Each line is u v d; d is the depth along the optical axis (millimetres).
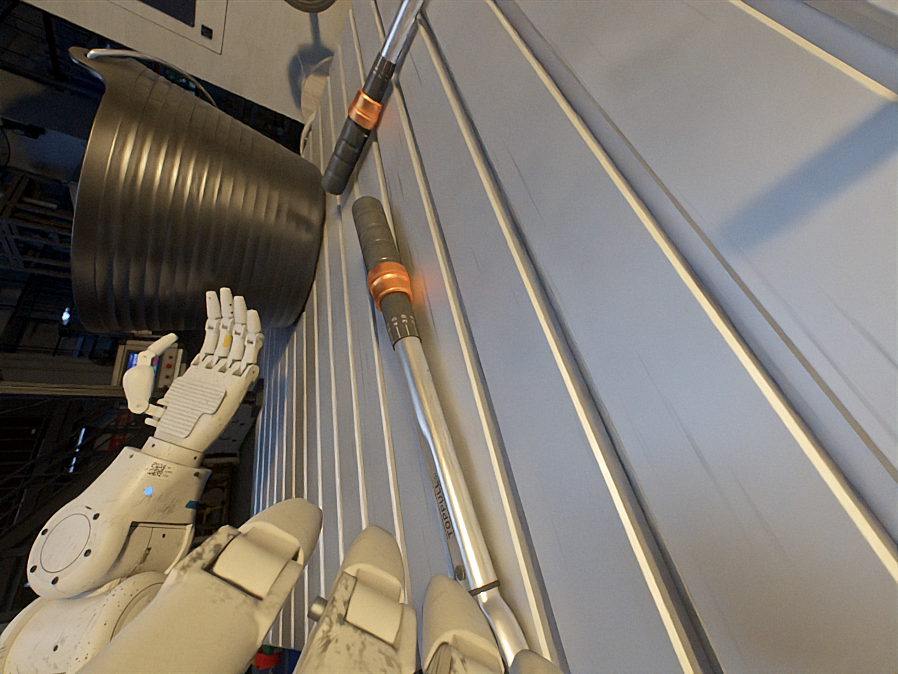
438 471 169
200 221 388
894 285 75
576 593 123
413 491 216
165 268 389
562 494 133
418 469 215
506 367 166
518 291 166
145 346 3026
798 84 93
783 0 108
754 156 98
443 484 165
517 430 155
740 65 104
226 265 419
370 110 342
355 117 345
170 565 351
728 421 95
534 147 170
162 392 646
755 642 85
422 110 280
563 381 139
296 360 518
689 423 102
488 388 188
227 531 55
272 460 559
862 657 72
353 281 359
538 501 141
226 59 1288
